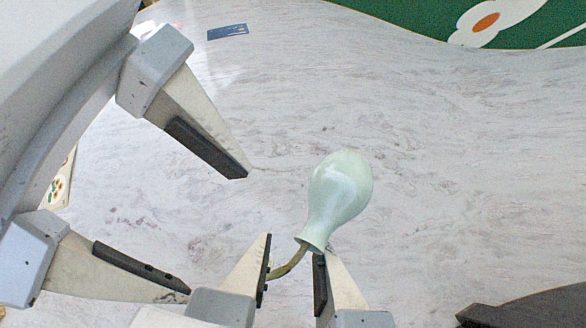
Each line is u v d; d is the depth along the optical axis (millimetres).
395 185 207
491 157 195
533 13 324
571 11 312
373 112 250
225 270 203
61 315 204
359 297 55
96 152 299
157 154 274
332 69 293
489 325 119
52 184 288
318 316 66
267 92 289
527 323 112
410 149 220
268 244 84
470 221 172
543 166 181
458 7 355
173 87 51
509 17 334
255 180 236
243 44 352
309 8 398
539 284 142
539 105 214
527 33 336
